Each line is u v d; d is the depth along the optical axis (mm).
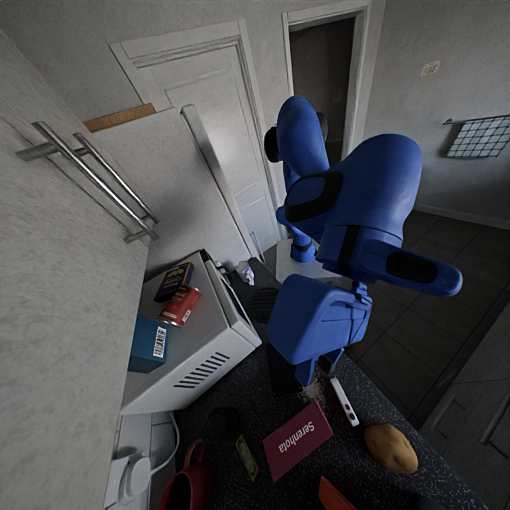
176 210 599
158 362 348
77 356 103
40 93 268
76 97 809
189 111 477
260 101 1242
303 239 800
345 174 187
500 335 796
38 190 150
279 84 1265
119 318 149
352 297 138
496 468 399
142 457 330
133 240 242
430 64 1355
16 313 89
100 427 93
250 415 434
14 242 108
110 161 392
